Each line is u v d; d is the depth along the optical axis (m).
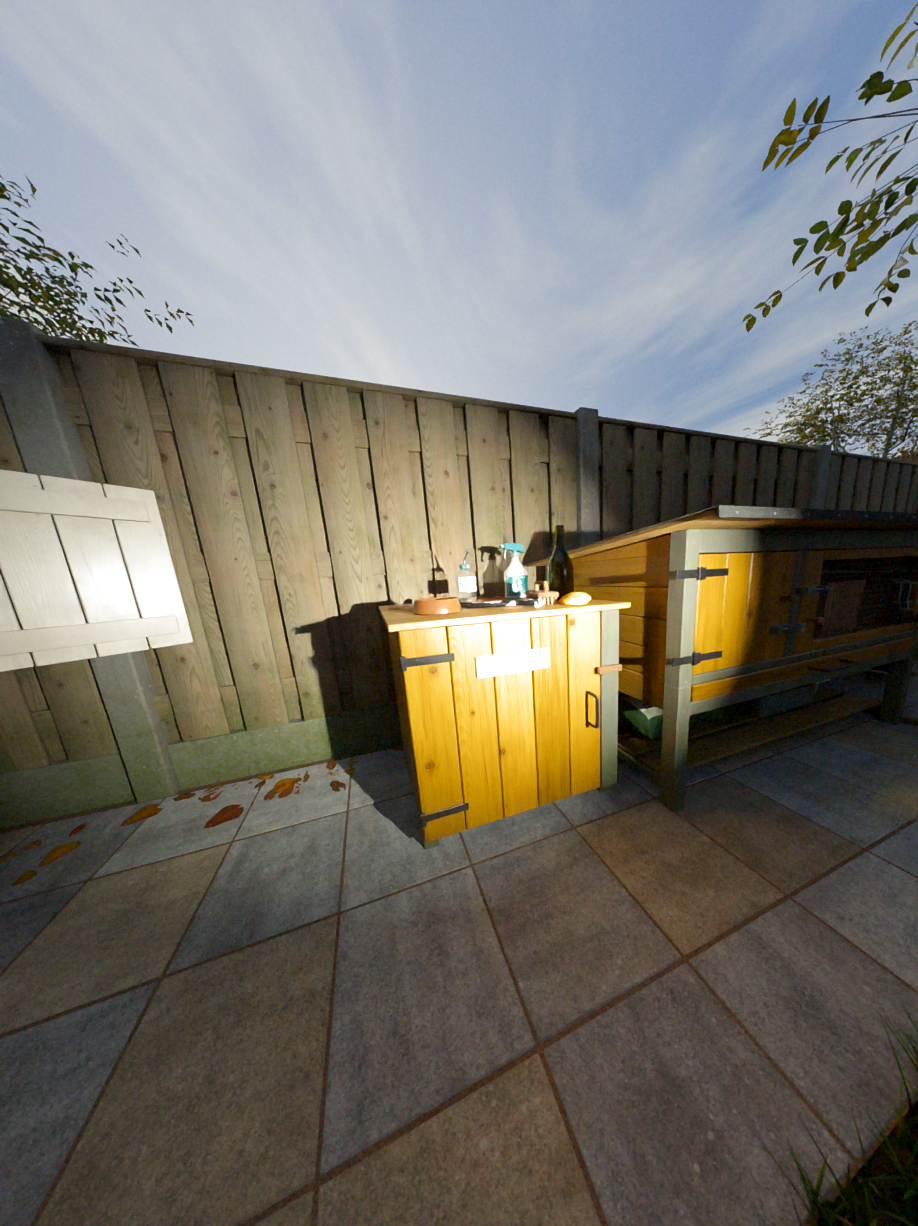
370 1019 0.474
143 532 0.835
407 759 0.979
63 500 0.716
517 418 1.228
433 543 1.196
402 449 1.108
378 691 1.216
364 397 1.044
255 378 0.942
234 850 0.793
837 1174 0.337
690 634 0.756
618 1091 0.398
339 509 1.072
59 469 0.818
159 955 0.572
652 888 0.648
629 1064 0.419
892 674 1.214
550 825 0.822
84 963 0.565
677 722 0.794
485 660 0.700
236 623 1.025
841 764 1.008
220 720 1.053
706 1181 0.337
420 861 0.736
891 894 0.613
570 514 1.375
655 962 0.526
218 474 0.949
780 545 0.816
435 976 0.521
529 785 0.805
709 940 0.554
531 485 1.292
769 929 0.565
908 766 0.983
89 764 0.960
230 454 0.951
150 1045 0.458
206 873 0.733
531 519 1.316
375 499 1.134
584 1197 0.331
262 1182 0.348
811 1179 0.335
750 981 0.496
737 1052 0.425
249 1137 0.377
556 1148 0.360
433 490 1.165
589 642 0.797
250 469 0.998
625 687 0.961
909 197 0.782
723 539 0.742
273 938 0.591
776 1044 0.430
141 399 0.867
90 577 0.764
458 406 1.175
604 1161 0.351
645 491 1.490
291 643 1.088
